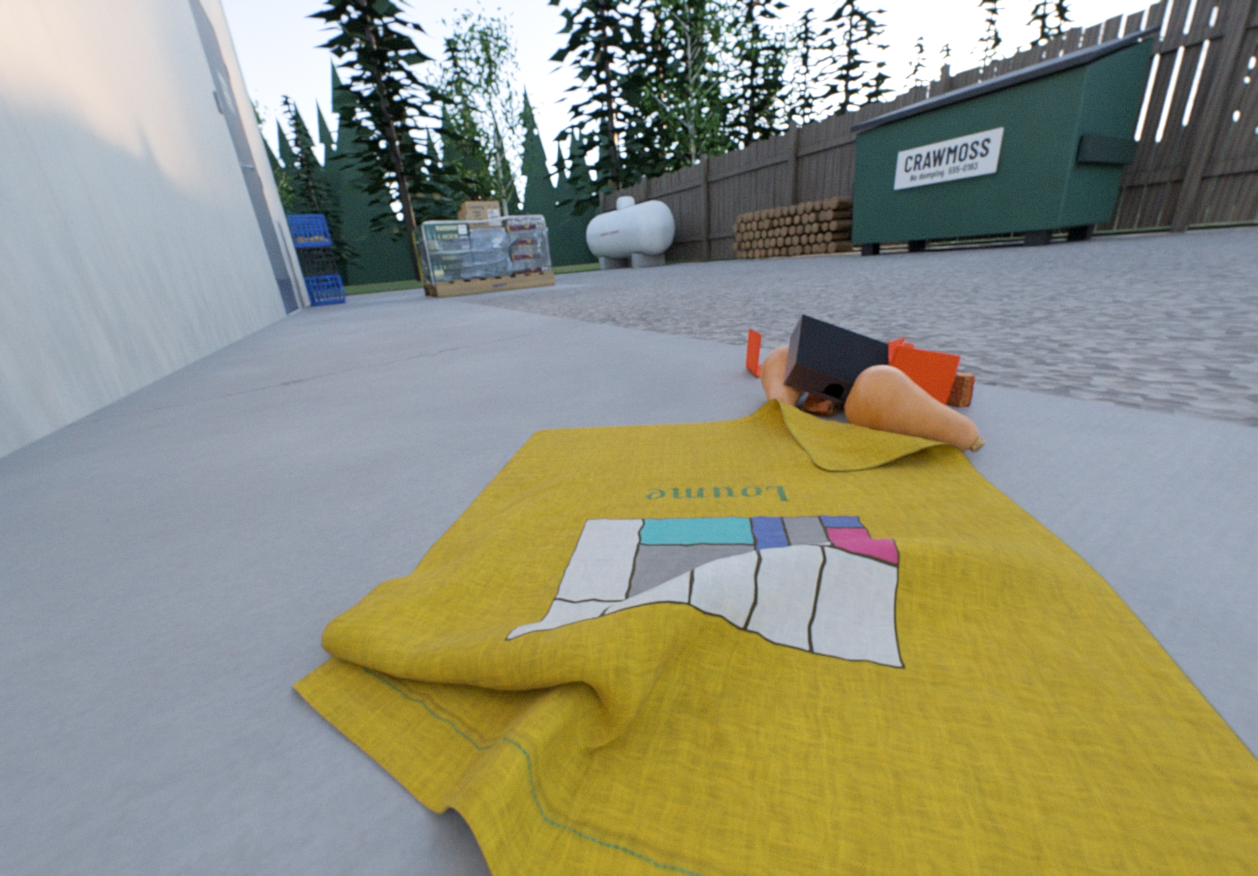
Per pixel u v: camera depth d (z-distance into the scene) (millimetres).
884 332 992
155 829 182
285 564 350
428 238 4256
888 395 435
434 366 1069
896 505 350
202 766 205
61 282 928
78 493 521
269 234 3954
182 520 435
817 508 355
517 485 438
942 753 181
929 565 255
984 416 505
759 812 168
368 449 575
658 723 202
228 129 3294
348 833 175
